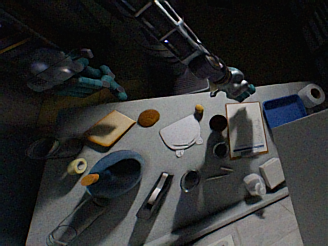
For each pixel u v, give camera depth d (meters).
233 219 0.537
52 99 1.262
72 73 0.408
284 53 2.411
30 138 0.533
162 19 0.328
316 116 0.164
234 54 2.079
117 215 0.518
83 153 0.556
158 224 0.540
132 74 1.546
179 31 0.340
